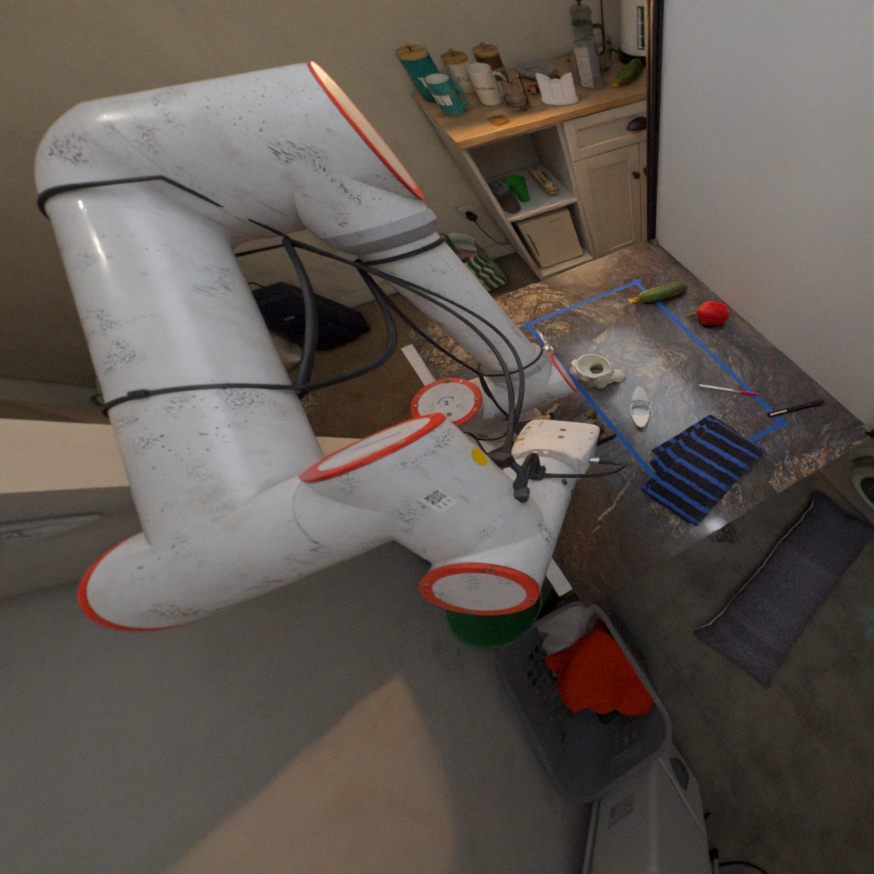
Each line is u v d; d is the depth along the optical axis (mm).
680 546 636
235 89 220
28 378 1382
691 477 657
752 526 1374
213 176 233
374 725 660
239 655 568
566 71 1148
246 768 495
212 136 222
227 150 228
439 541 190
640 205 1603
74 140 208
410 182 312
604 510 660
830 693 1162
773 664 1118
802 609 1161
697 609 1256
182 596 159
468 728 812
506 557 206
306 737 570
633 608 1256
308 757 556
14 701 389
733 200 593
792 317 684
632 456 703
